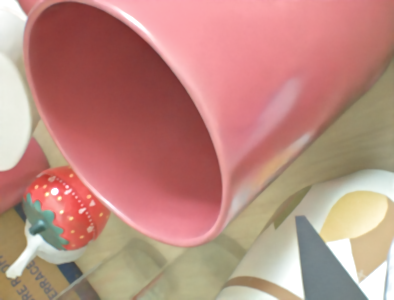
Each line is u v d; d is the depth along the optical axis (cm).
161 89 19.6
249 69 11.6
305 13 13.2
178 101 19.9
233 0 12.1
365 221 16.7
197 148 19.0
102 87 17.7
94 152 17.4
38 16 13.3
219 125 10.8
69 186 32.6
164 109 19.4
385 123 19.3
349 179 19.2
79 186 32.8
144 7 11.0
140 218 16.3
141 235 39.5
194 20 11.3
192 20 11.2
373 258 16.0
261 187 13.3
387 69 18.1
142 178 17.6
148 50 19.0
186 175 17.9
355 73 15.2
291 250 16.4
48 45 15.1
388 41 16.4
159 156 18.4
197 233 14.3
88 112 17.4
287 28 12.7
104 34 16.9
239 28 11.8
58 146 16.7
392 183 19.2
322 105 14.1
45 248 43.7
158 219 16.1
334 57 13.9
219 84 10.9
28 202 33.0
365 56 15.3
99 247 47.0
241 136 11.4
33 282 51.1
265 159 12.4
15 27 29.7
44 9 12.9
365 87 16.8
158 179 17.7
